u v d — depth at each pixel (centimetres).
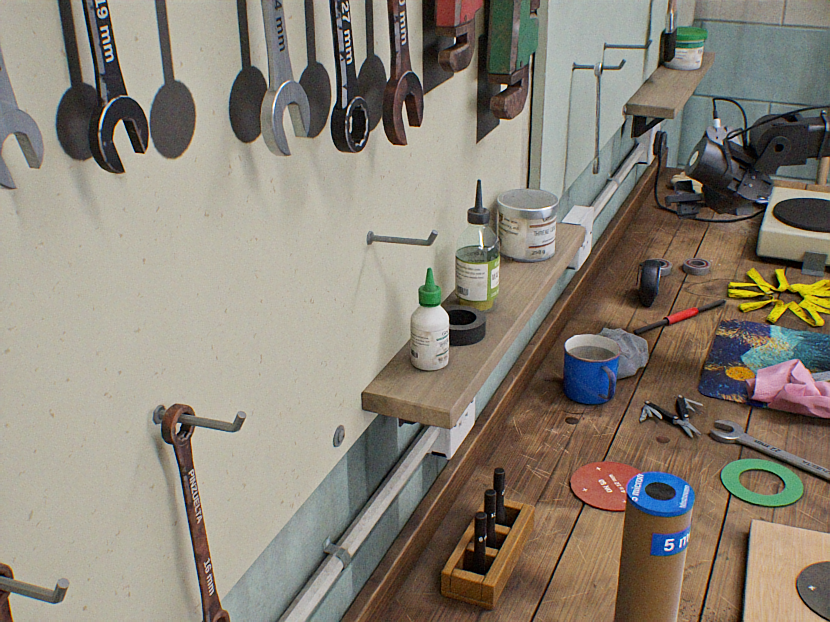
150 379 67.2
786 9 261.8
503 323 112.7
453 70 99.4
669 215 228.2
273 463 85.5
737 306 187.5
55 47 54.1
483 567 120.4
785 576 119.7
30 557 59.1
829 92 265.9
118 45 58.7
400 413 99.2
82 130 57.0
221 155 70.4
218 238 71.9
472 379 102.0
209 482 76.4
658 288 191.8
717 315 184.3
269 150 71.3
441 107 107.2
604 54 172.8
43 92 53.8
